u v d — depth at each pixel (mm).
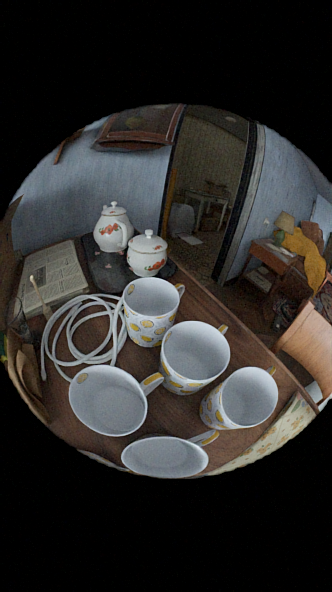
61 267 338
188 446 114
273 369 167
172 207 2272
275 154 783
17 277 297
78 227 535
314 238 1854
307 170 1334
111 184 500
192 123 1432
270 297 1721
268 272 1757
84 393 137
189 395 203
